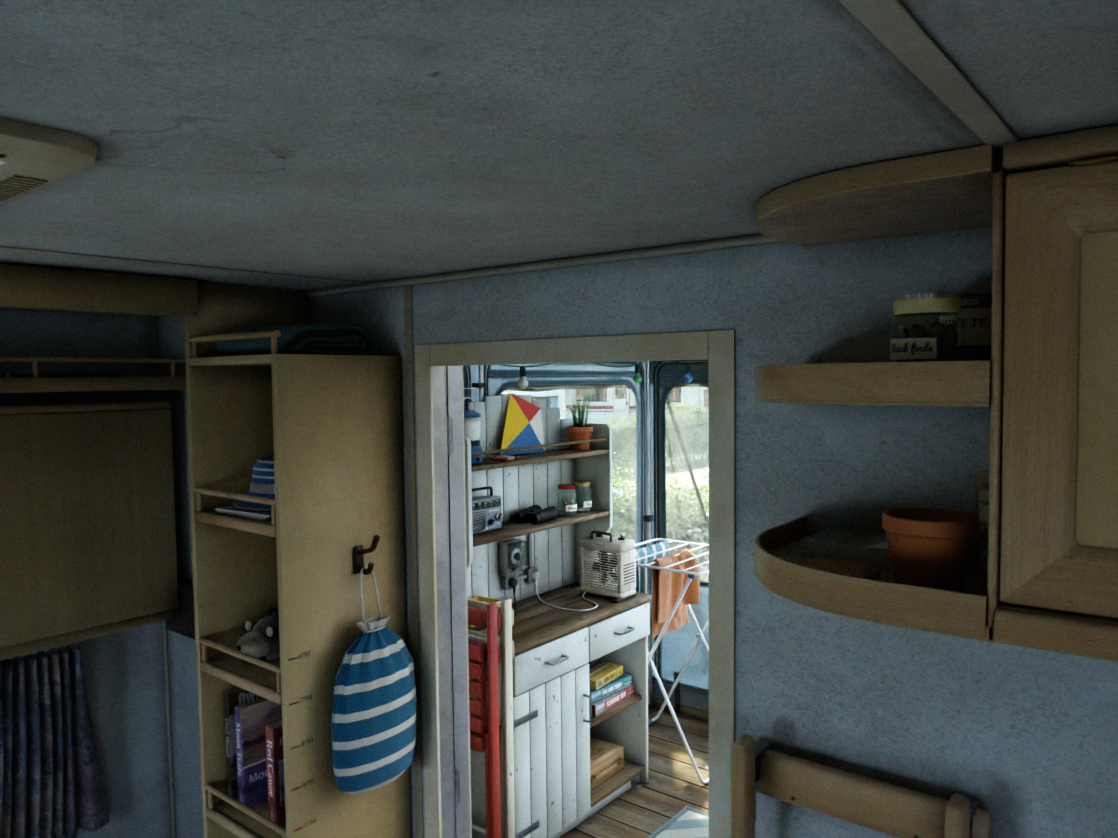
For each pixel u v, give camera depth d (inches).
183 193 33.67
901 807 39.96
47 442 74.84
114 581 79.73
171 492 83.97
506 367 136.24
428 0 16.74
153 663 90.02
